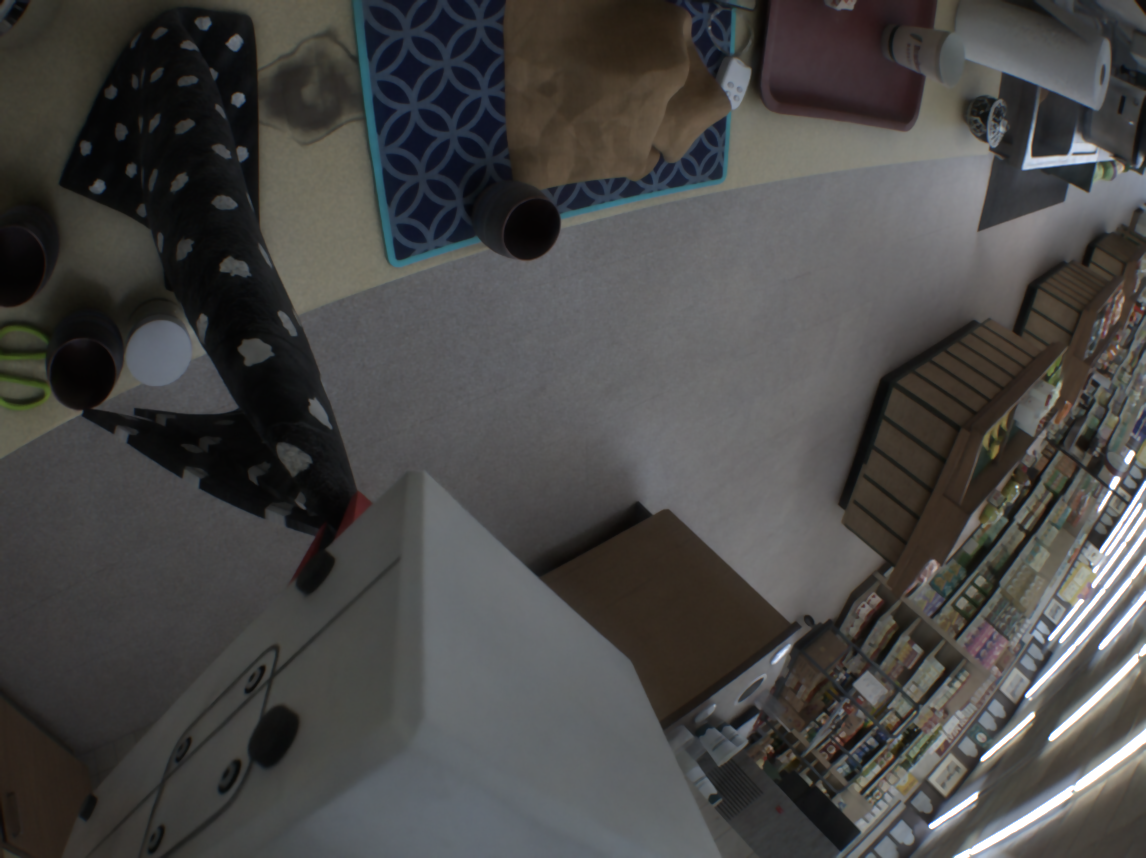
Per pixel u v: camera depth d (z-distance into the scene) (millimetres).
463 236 560
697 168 666
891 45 682
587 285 1902
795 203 2228
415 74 440
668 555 2518
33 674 1394
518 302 1794
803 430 3319
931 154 935
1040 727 8591
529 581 84
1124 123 1293
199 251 221
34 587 1288
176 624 1676
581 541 2668
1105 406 9407
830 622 5365
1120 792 3379
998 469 3450
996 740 12012
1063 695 8657
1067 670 9960
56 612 1370
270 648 67
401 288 1554
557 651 72
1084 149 1598
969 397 3345
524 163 542
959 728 12607
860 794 6941
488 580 70
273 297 228
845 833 2067
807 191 2227
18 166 288
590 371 2125
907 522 3732
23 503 1171
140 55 277
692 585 2406
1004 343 3827
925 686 5718
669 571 2460
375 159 468
